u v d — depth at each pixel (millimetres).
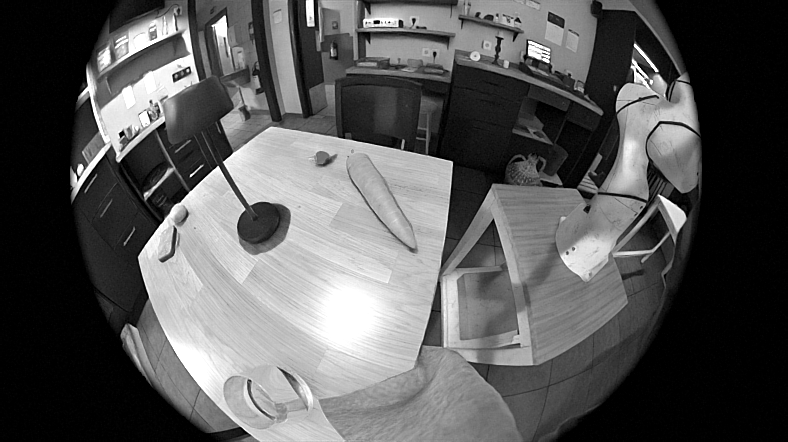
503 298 572
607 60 639
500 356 209
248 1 1457
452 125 1378
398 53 1645
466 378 73
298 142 545
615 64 550
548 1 782
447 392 66
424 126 2052
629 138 121
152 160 748
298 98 2329
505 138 1283
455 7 1198
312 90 2361
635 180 109
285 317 187
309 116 2528
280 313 190
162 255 176
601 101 844
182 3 482
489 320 511
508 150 1332
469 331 490
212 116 147
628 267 514
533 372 354
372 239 303
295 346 157
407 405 78
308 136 574
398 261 272
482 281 650
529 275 246
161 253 177
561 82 927
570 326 140
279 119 2444
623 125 135
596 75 849
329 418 63
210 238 261
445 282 760
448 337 546
